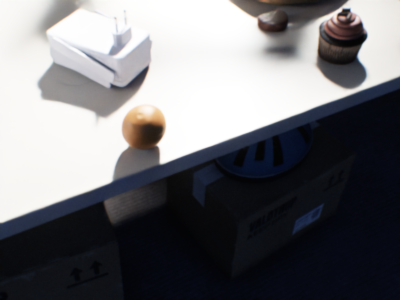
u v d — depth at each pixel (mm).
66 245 1027
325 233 1450
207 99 664
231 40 760
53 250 1018
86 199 556
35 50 718
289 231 1368
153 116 564
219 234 1277
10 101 642
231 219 1192
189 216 1387
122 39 647
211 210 1260
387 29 796
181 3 825
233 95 672
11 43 726
